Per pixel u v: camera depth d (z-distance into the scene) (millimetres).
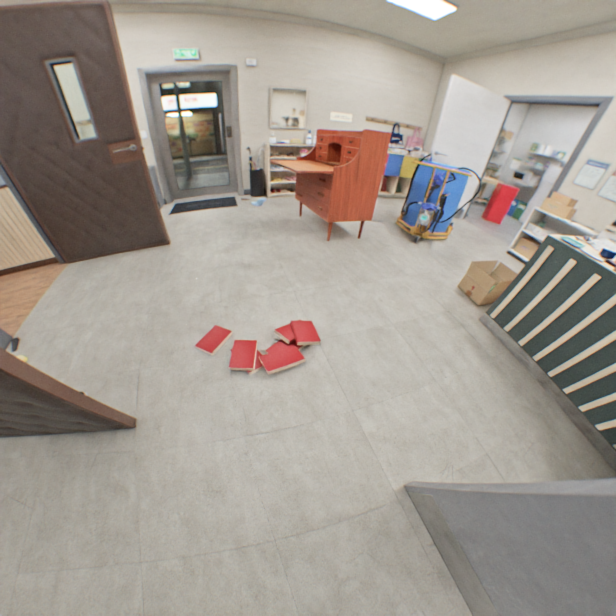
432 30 1424
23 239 1391
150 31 1243
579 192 1512
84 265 1661
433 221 1998
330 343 1179
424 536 486
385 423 850
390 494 618
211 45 1532
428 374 1042
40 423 501
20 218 1261
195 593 333
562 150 2671
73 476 534
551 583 156
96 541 390
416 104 2627
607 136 1091
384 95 2457
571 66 1030
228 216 2514
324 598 348
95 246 1655
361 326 1281
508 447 717
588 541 136
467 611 291
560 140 2618
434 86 2397
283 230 2223
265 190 3309
